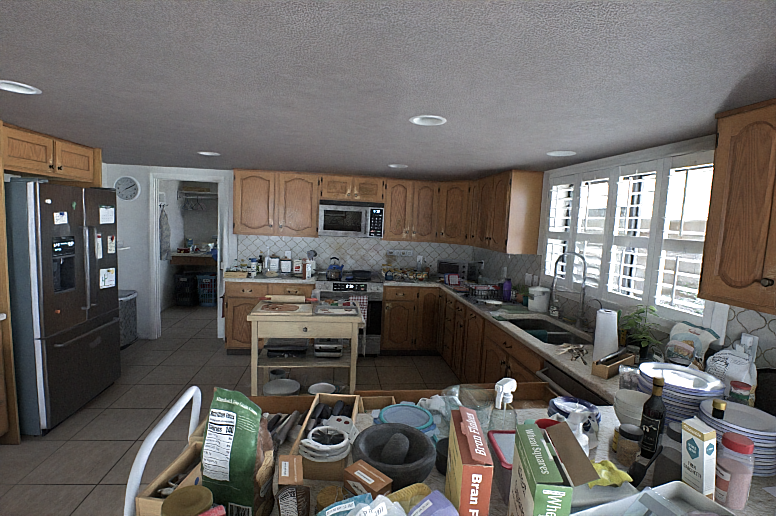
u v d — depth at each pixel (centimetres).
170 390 334.9
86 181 322.0
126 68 136.0
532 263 355.4
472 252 508.5
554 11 87.9
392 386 369.5
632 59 109.7
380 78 137.4
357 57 120.1
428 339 447.7
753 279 134.6
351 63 125.1
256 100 170.6
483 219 397.5
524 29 97.1
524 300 336.8
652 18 87.5
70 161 291.4
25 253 237.0
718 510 72.0
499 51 110.6
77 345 277.6
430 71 128.6
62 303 260.5
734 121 142.2
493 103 159.0
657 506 61.0
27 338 242.4
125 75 143.3
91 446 247.4
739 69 110.1
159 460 238.8
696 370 145.5
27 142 248.1
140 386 338.6
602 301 254.2
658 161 211.8
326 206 437.0
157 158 376.4
